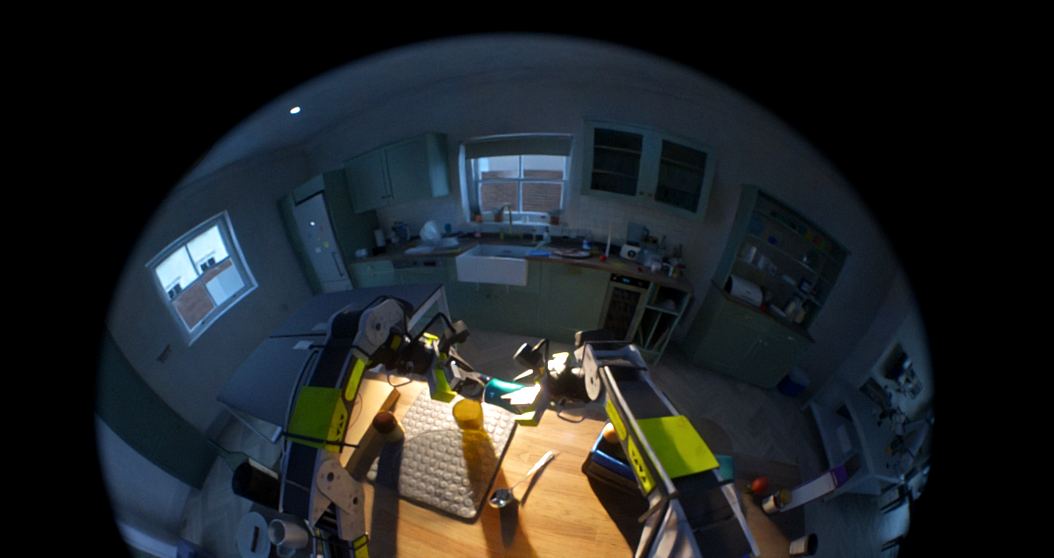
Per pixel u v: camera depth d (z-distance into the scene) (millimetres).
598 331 353
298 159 1015
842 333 1138
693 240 1471
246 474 408
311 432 220
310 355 247
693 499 155
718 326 1682
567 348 2280
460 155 1341
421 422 706
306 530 476
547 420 713
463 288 2052
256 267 1557
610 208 1518
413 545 489
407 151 1104
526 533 515
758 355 1689
